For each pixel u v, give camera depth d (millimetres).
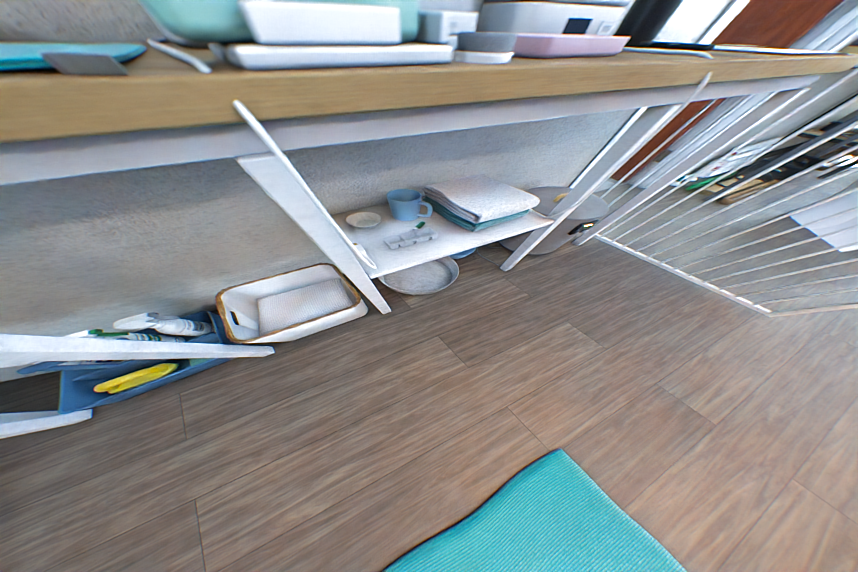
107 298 570
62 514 477
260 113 139
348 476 527
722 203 1406
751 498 518
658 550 457
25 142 123
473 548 453
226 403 621
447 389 658
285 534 466
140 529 466
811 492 527
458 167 634
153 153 148
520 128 590
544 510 491
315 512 487
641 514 497
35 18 215
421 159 556
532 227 588
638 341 773
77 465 529
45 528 464
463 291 901
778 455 572
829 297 923
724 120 1100
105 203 378
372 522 480
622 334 789
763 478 541
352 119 177
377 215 569
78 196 355
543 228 657
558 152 757
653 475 541
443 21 147
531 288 919
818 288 954
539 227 607
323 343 743
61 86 102
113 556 442
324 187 520
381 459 549
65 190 342
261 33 115
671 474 543
